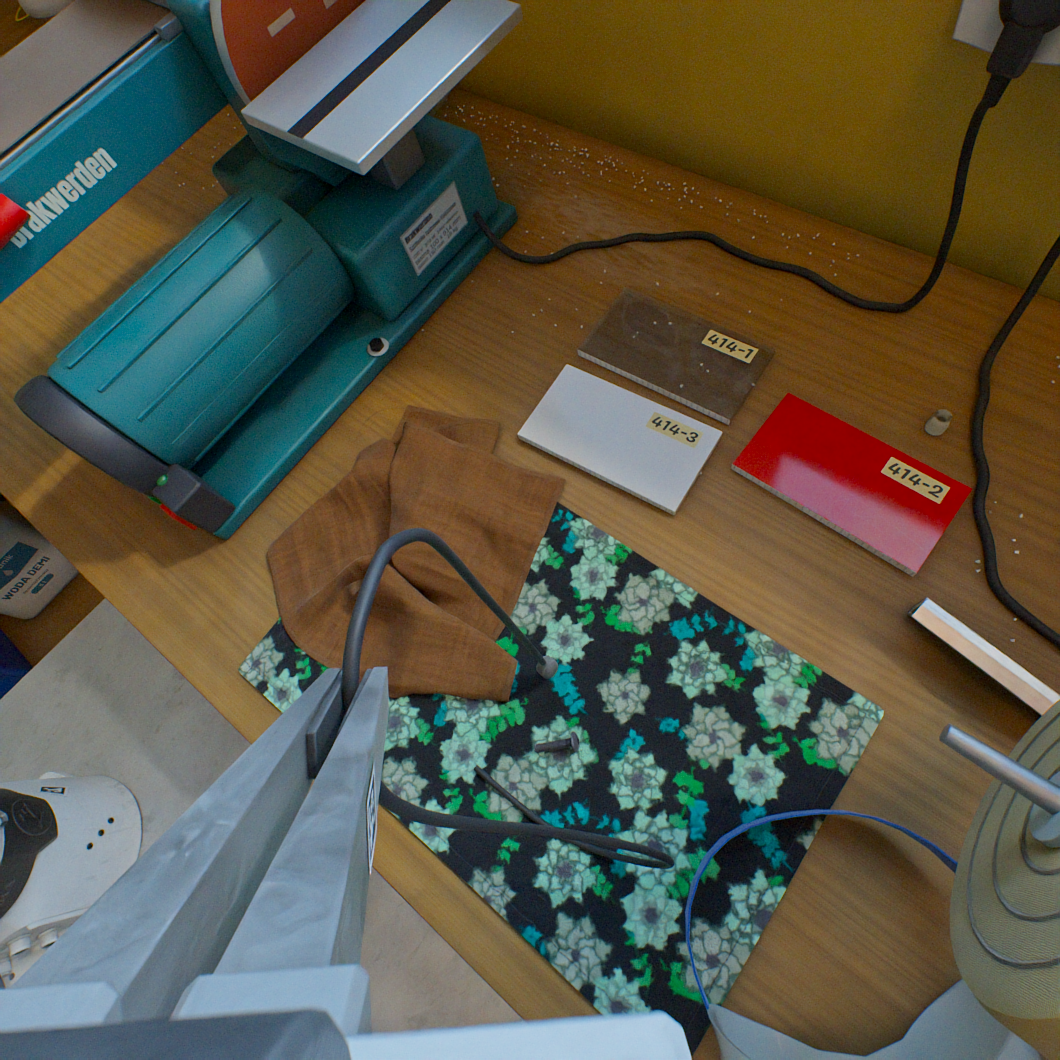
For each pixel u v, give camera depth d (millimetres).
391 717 460
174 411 479
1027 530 441
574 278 600
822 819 390
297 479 560
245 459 555
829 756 404
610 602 467
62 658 740
